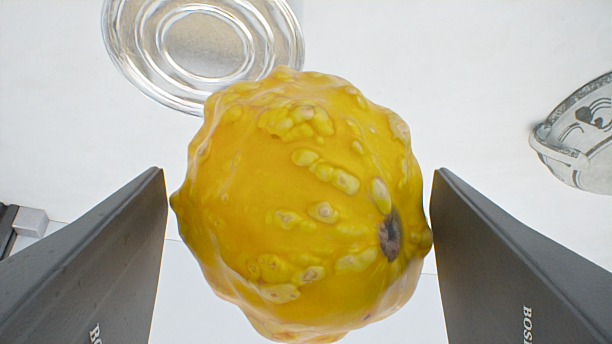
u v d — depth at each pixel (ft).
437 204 0.293
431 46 1.073
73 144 1.448
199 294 2.038
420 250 0.274
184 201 0.284
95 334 0.196
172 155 1.504
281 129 0.231
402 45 1.073
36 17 0.986
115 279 0.220
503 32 1.026
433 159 1.512
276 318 0.236
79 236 0.195
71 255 0.182
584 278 0.167
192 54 0.647
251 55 0.646
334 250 0.216
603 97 1.119
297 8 0.616
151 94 0.716
